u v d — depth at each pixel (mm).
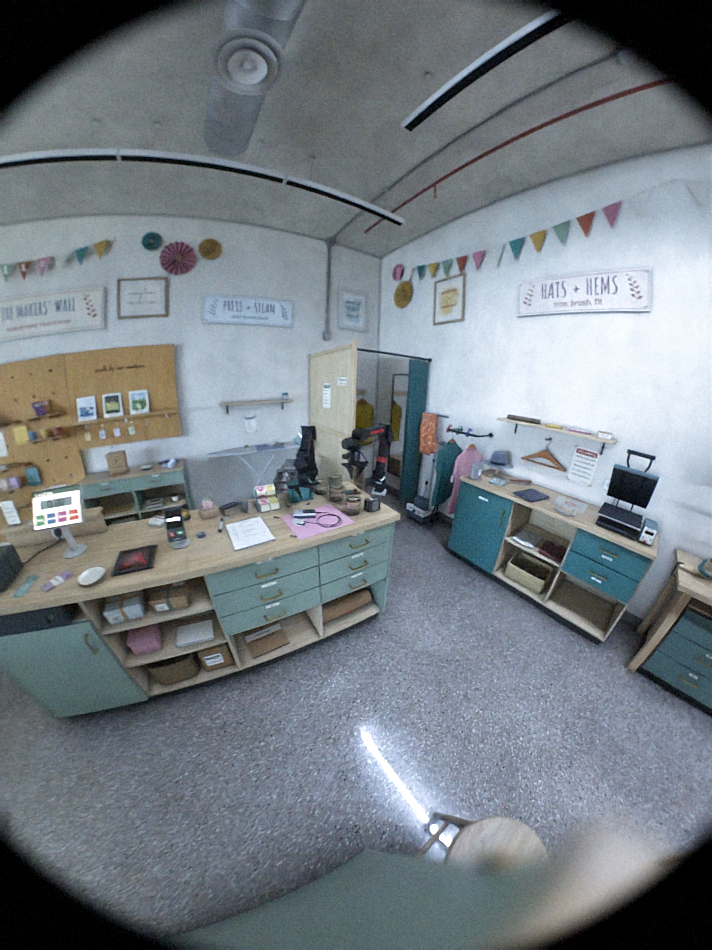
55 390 1764
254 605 1134
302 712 1101
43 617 603
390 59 545
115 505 2462
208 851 426
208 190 1592
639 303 1099
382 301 3468
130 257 1788
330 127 1070
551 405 1884
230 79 443
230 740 904
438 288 2592
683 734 557
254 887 338
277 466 3499
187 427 2728
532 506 1699
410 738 974
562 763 709
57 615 637
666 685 852
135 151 777
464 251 2186
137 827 420
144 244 1802
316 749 920
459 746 908
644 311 1092
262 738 942
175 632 1105
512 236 1724
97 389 2022
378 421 4080
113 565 846
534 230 1544
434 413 3072
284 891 342
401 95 786
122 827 394
